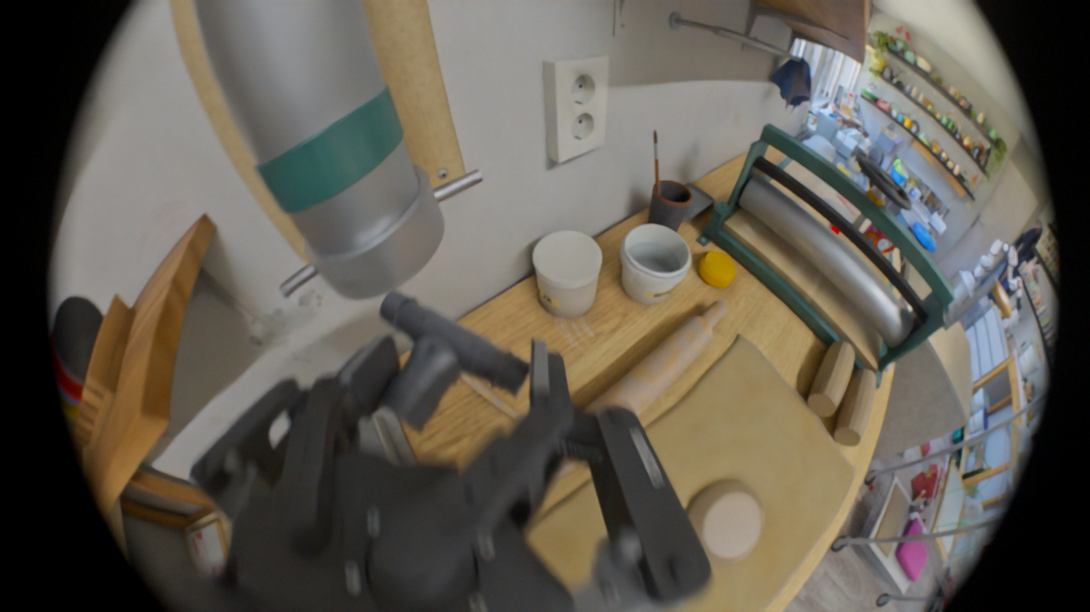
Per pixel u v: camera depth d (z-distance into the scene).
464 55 0.206
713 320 0.381
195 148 0.085
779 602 0.135
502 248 0.424
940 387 0.273
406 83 0.182
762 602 0.145
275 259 0.202
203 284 0.137
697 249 0.511
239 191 0.140
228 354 0.196
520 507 0.064
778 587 0.153
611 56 0.294
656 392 0.322
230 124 0.096
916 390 0.377
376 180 0.114
